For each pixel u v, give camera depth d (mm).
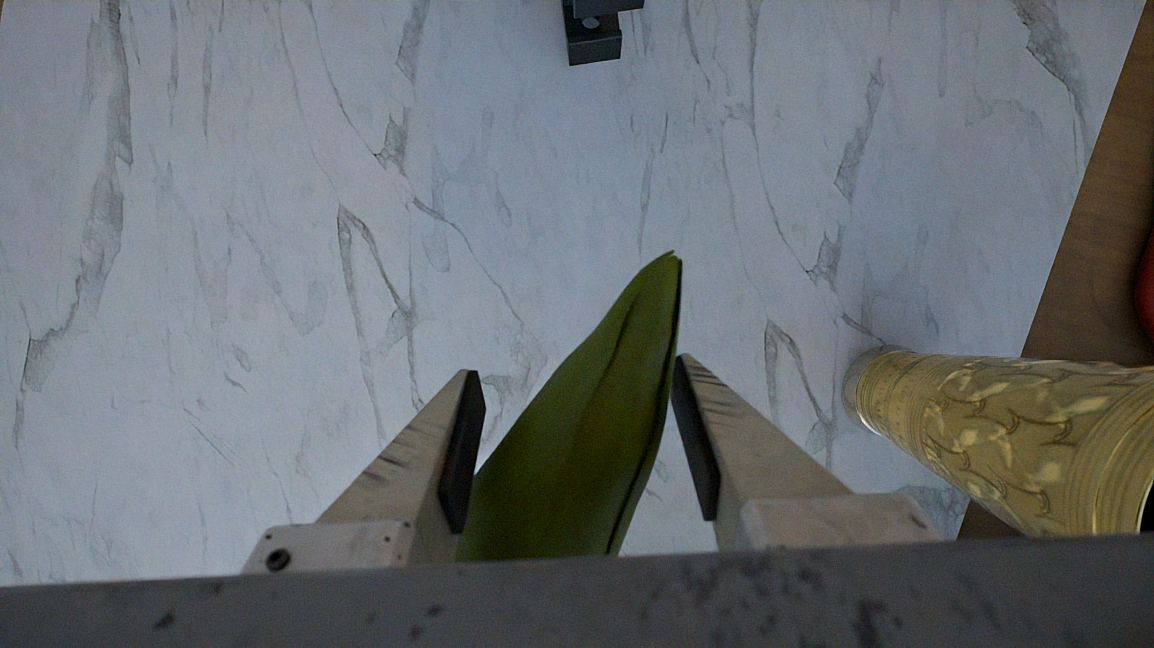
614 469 85
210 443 293
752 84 273
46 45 275
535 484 86
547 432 87
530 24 272
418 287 284
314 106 276
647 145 276
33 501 297
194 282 285
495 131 276
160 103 277
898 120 274
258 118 277
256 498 296
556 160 277
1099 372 161
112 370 290
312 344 288
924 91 272
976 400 191
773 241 280
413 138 277
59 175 281
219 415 292
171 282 285
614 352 87
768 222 279
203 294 286
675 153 276
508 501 87
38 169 281
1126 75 272
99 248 284
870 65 271
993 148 274
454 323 286
